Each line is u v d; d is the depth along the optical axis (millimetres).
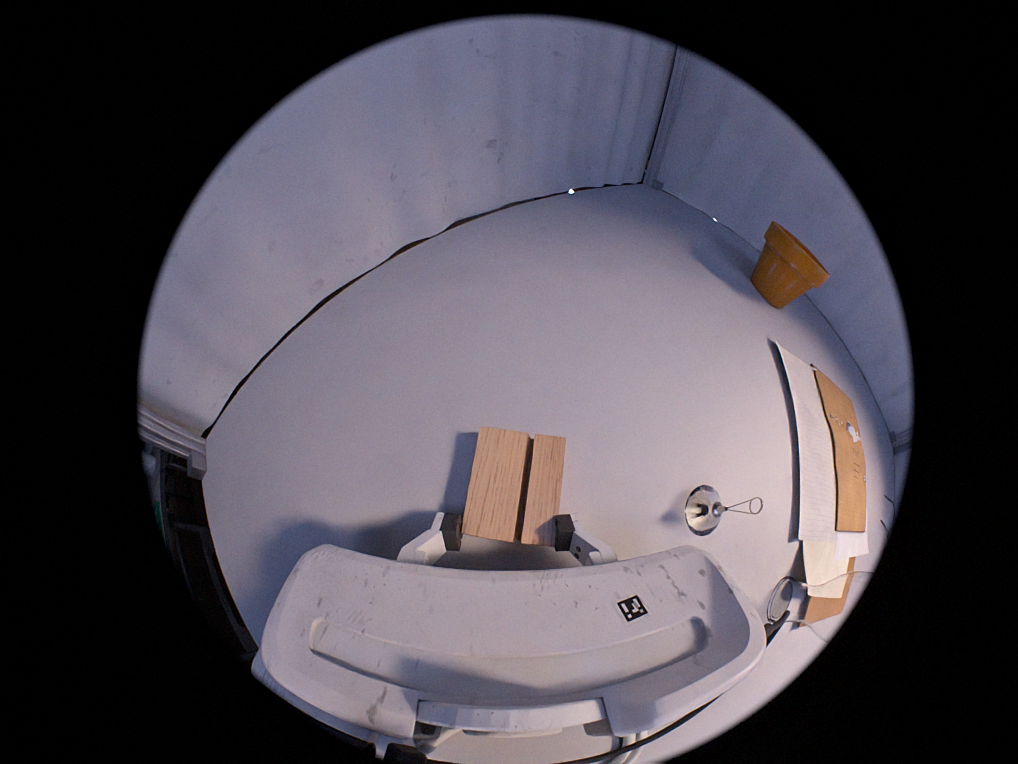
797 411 180
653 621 55
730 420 177
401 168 180
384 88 76
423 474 154
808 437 167
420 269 249
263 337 184
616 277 249
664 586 69
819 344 252
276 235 129
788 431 172
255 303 152
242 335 156
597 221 319
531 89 157
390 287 236
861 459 136
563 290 233
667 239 316
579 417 175
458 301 223
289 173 90
